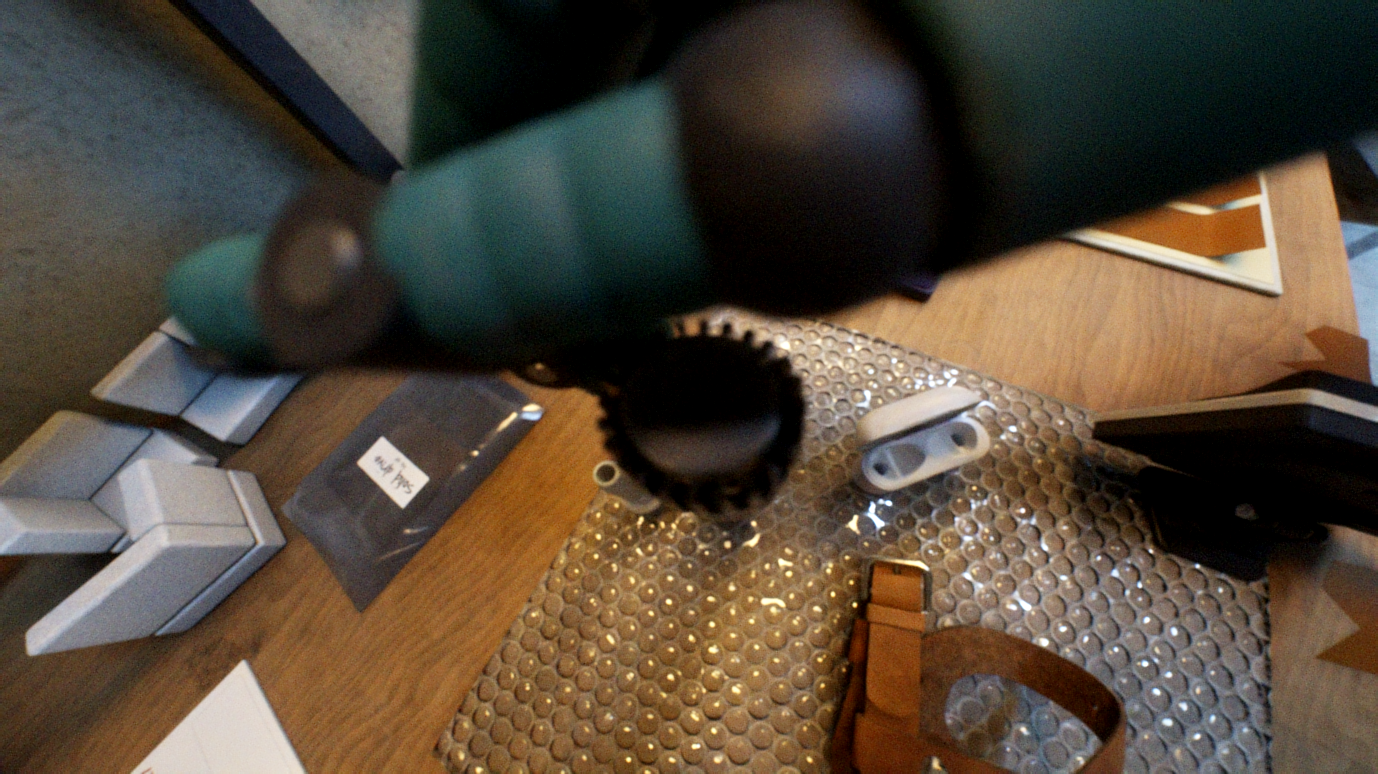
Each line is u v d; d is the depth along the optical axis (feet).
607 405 0.183
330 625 0.604
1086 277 0.764
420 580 0.626
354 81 0.934
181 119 0.728
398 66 0.995
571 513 0.656
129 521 0.537
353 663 0.574
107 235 0.713
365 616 0.606
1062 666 0.442
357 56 0.914
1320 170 0.838
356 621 0.603
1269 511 0.437
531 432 0.735
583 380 0.244
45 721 0.570
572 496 0.669
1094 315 0.722
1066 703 0.420
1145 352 0.675
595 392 0.254
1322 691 0.433
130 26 0.627
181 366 0.768
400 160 1.113
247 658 0.590
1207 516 0.506
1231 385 0.628
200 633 0.616
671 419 0.171
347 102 0.943
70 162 0.639
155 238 0.771
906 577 0.483
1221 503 0.533
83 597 0.487
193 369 0.788
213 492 0.643
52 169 0.626
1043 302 0.747
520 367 0.232
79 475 0.689
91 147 0.651
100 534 0.635
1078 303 0.738
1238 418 0.366
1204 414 0.403
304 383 0.856
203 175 0.790
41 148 0.608
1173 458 0.474
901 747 0.394
